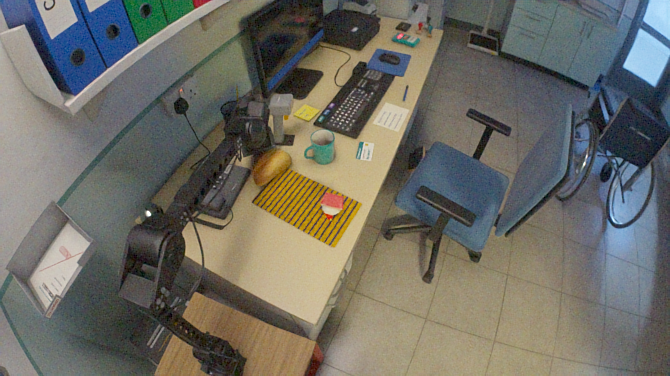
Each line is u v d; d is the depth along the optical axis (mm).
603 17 1944
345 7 1694
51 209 600
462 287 1458
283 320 934
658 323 1059
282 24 1012
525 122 2244
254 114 798
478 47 2947
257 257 830
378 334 1341
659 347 948
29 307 545
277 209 922
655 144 1094
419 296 1448
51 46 306
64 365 483
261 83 1046
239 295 941
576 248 1521
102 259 818
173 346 793
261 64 984
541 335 1238
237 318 860
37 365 371
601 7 1923
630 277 1326
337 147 1079
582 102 2466
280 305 745
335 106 1197
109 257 847
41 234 578
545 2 2171
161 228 434
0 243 450
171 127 971
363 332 1351
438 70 2700
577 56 2358
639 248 1438
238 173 981
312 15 1197
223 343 659
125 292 392
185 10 532
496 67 2777
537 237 1599
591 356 1093
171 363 758
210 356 618
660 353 917
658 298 1168
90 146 687
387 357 1269
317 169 1020
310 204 931
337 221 892
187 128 1048
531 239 1595
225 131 693
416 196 1035
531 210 871
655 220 1552
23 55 307
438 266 1542
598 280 1366
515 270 1486
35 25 271
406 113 1186
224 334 827
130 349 1013
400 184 1887
